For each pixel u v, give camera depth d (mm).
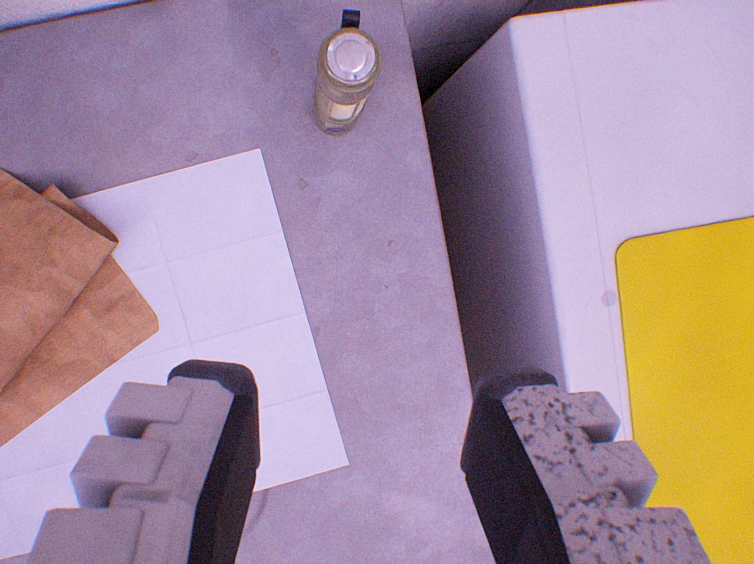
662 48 399
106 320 360
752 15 404
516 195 441
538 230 412
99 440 75
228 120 360
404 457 394
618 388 419
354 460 390
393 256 380
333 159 370
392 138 373
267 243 369
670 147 406
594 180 402
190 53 353
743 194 416
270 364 376
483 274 575
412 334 386
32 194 339
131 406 81
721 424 429
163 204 359
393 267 381
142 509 68
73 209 344
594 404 90
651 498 427
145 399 82
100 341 361
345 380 384
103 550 62
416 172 377
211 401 84
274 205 367
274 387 378
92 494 72
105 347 361
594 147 399
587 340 412
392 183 375
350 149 370
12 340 324
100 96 350
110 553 62
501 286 524
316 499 389
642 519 72
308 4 359
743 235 416
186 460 75
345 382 384
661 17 396
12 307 323
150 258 361
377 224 377
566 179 399
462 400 395
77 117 349
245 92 360
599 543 69
